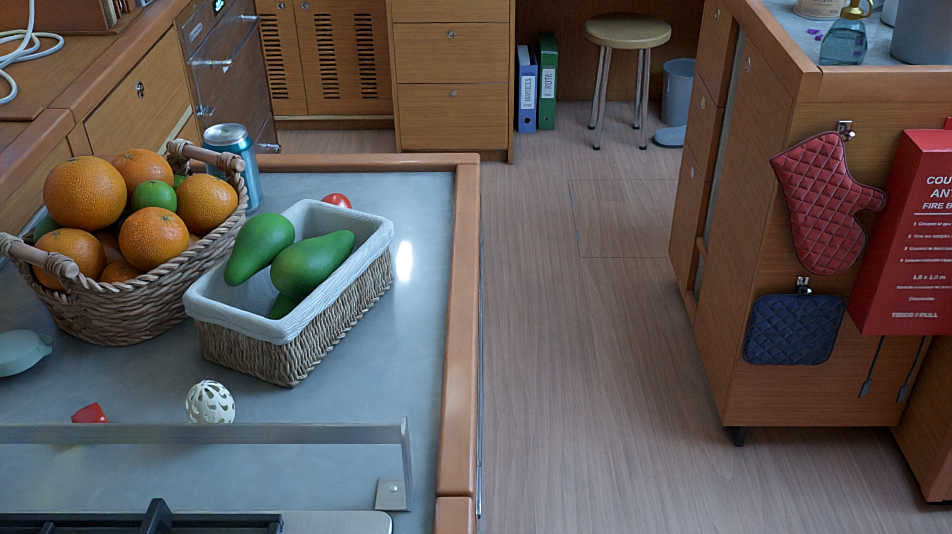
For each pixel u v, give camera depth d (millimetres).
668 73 3283
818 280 1673
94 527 700
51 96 1255
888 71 1420
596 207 2891
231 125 1101
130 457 777
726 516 1821
